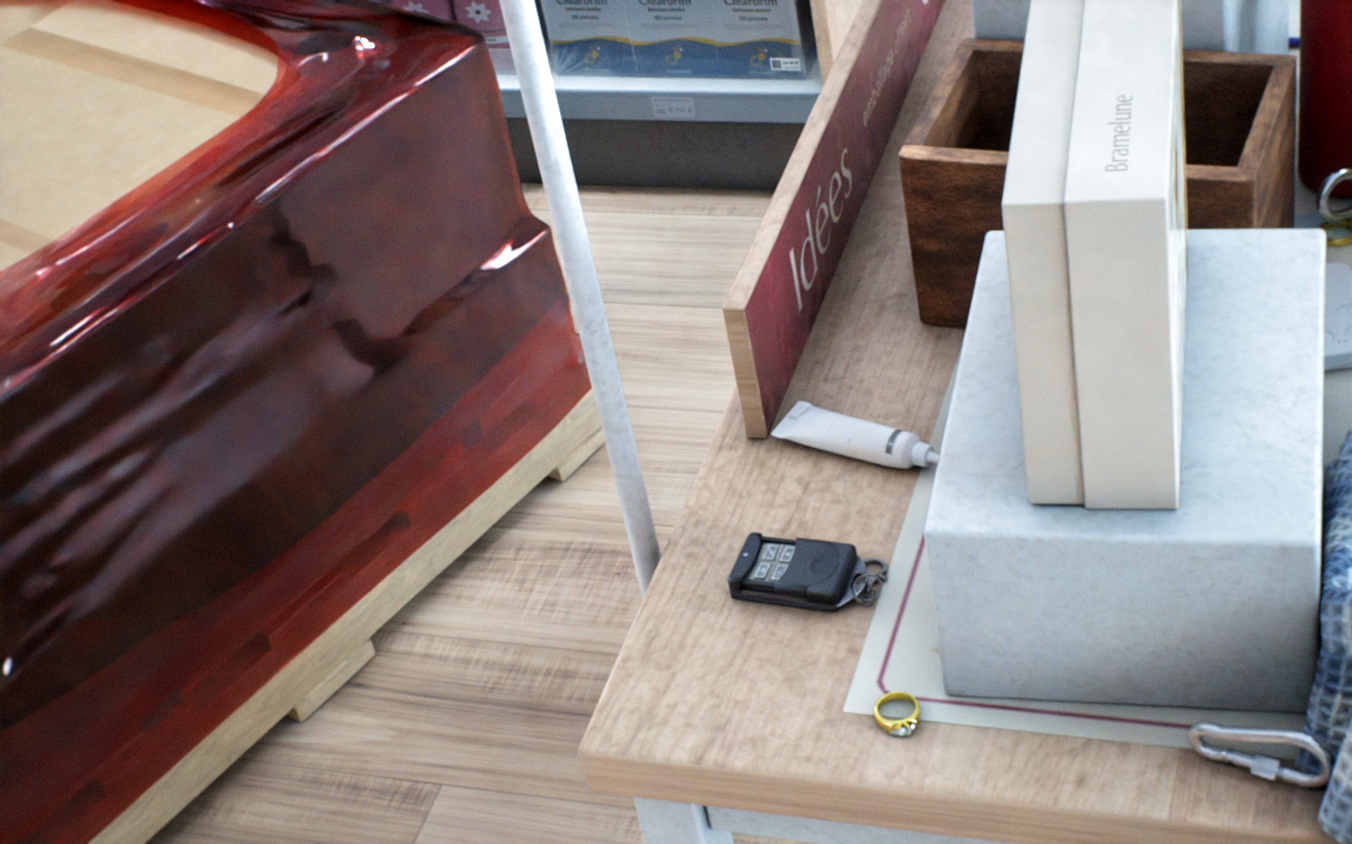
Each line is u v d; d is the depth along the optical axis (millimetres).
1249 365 990
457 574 2314
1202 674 958
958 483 961
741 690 1027
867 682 1017
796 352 1204
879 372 1192
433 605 2283
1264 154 1104
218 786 2133
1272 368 986
